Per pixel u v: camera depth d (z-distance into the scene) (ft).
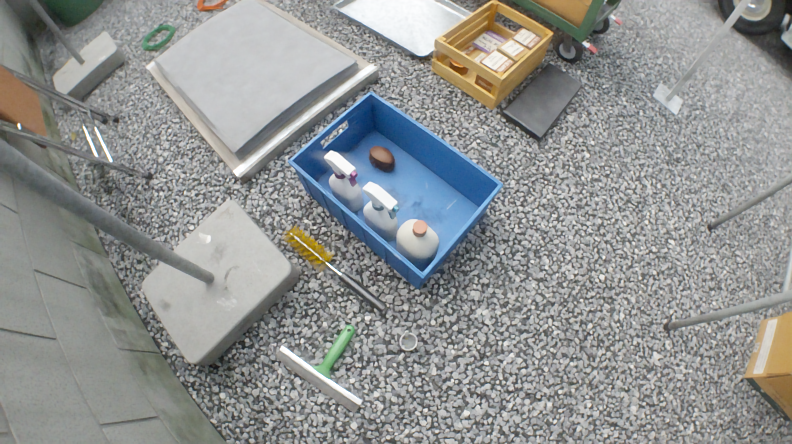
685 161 3.507
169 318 2.650
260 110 3.441
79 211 1.356
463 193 3.290
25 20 4.723
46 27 5.282
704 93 3.959
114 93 4.106
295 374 2.771
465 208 3.271
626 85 3.955
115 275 3.030
